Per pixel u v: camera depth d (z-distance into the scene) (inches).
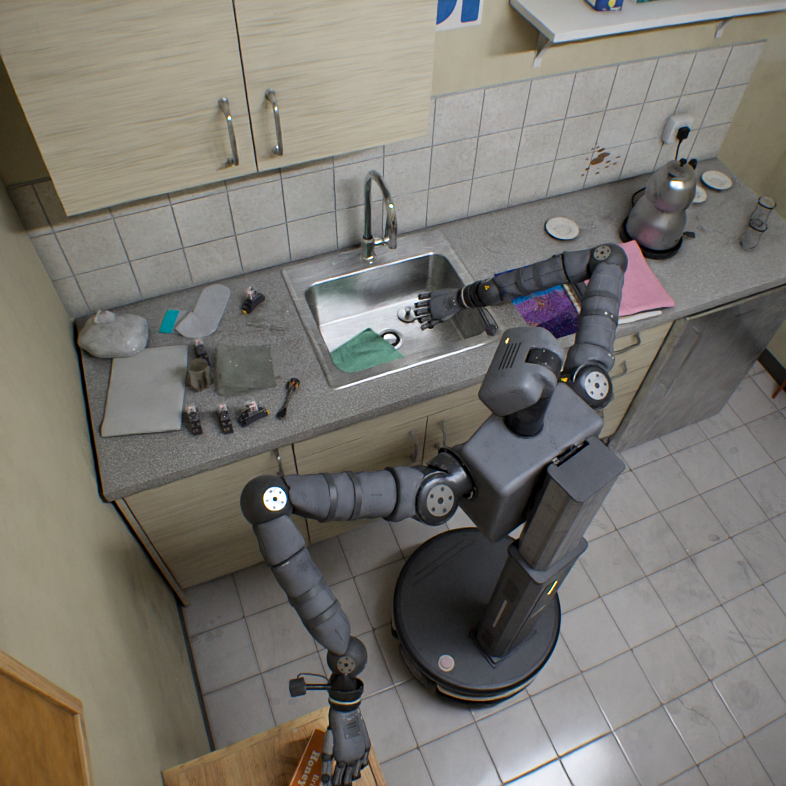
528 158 82.91
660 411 99.54
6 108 55.24
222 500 73.66
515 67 72.27
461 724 83.24
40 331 58.53
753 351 96.41
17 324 51.53
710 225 87.61
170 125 50.00
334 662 45.44
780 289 84.66
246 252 77.12
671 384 89.50
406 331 83.70
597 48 74.39
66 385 62.69
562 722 83.60
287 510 45.86
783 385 112.47
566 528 51.20
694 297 79.41
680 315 78.97
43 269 67.40
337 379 70.44
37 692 31.71
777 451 108.98
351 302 83.23
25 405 47.38
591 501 49.11
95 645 46.20
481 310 71.14
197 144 52.06
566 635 90.33
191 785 51.37
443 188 81.33
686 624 91.48
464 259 82.07
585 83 77.22
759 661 88.47
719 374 97.83
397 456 81.46
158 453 64.56
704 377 96.38
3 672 28.67
